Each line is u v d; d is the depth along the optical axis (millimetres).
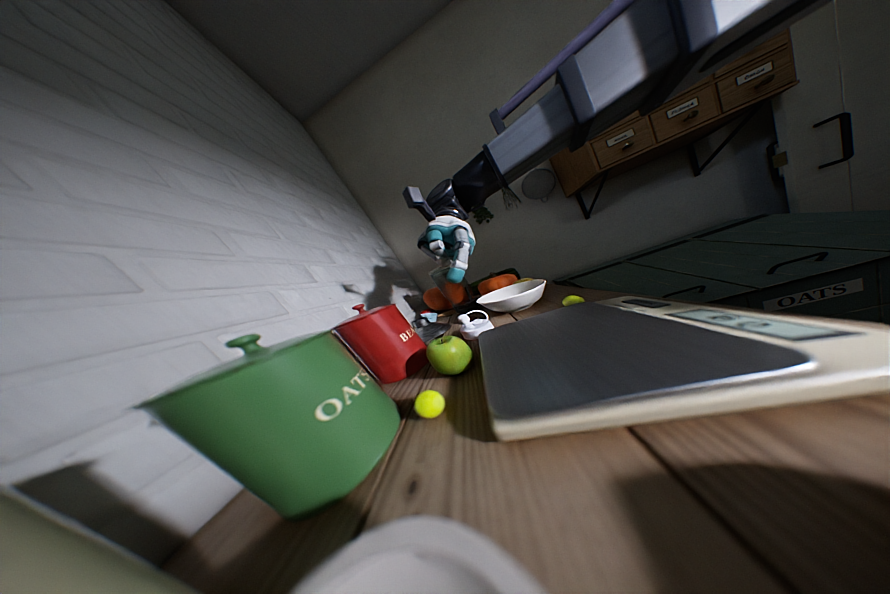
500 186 284
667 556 61
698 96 533
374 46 715
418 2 649
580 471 91
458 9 682
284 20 582
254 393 110
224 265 265
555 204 848
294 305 325
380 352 262
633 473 83
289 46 636
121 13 349
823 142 585
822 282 455
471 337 325
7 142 169
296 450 116
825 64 534
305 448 118
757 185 732
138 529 129
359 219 842
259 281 295
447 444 135
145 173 244
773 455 73
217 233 283
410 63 751
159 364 173
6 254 141
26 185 165
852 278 444
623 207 816
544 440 112
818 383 78
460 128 801
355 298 491
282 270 343
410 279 1018
